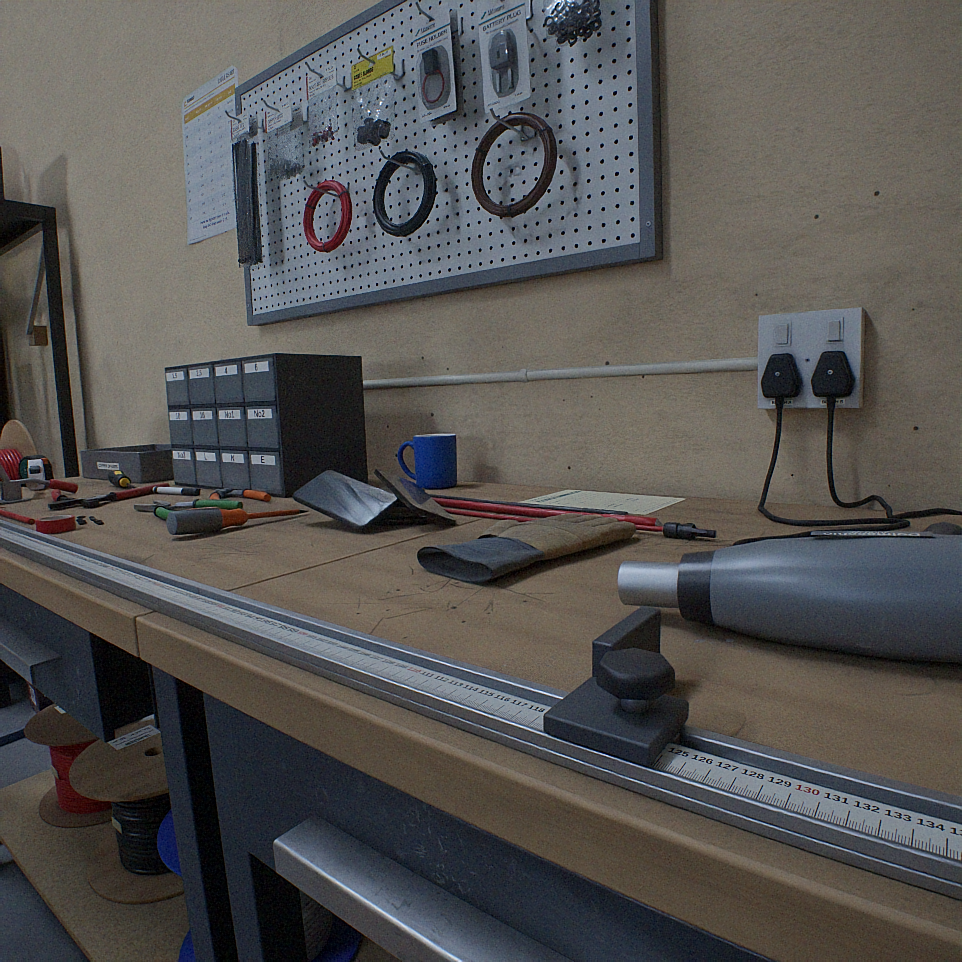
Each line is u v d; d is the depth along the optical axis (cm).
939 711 29.9
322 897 36.5
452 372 126.0
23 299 270.1
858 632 34.9
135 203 197.1
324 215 138.9
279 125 133.5
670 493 101.7
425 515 77.7
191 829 56.2
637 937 27.3
